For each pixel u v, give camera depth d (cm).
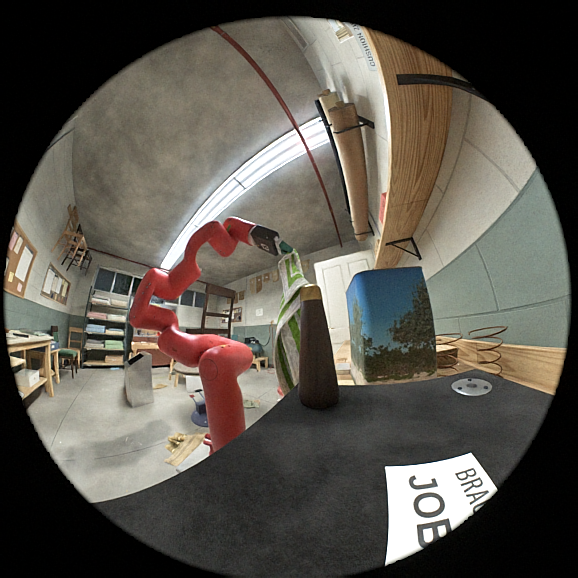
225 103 48.9
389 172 25.7
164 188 117.7
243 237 38.7
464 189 13.6
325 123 57.5
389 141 17.3
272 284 377.6
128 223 144.3
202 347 30.0
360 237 141.8
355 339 32.2
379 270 25.0
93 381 84.8
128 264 251.2
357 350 29.8
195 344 28.7
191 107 42.3
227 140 86.1
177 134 62.6
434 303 44.7
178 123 52.2
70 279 93.6
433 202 28.3
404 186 28.2
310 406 10.6
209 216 180.3
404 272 23.0
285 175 137.2
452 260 28.5
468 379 6.0
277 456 5.2
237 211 188.5
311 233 255.3
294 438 6.8
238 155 105.4
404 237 54.0
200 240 32.4
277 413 10.0
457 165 11.5
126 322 212.0
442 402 5.7
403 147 17.0
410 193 30.0
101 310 178.8
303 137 82.9
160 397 126.0
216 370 23.3
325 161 117.6
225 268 377.5
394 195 32.6
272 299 367.0
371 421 7.1
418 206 34.2
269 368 320.6
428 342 18.5
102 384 92.2
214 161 106.0
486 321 16.1
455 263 27.2
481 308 18.0
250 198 167.9
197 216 174.8
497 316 12.3
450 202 20.7
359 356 27.7
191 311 420.9
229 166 116.5
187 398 142.0
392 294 23.1
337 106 31.5
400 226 46.9
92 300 144.7
